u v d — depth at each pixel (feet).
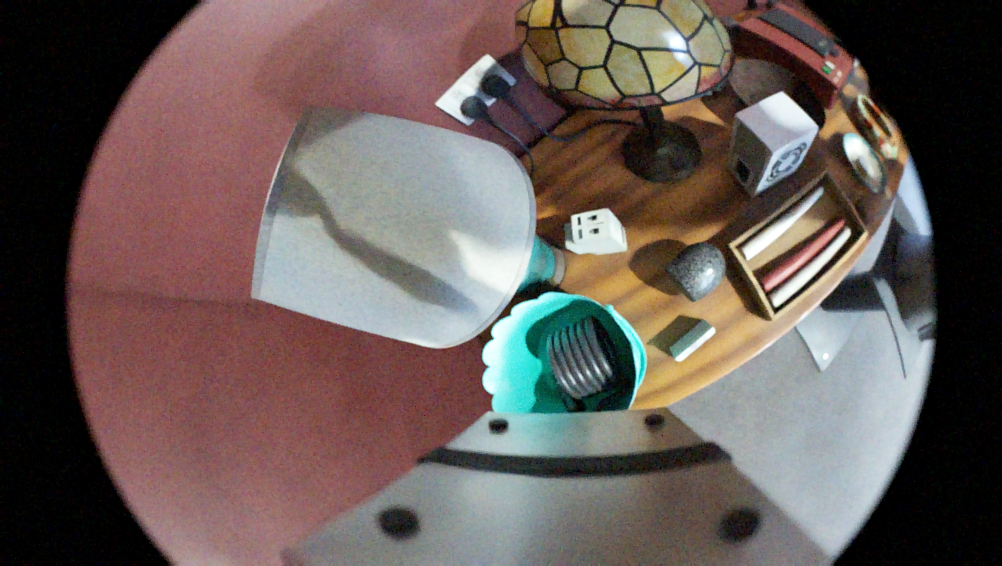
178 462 0.451
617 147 1.170
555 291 1.361
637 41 0.292
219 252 1.027
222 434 0.865
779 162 0.501
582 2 0.260
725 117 0.786
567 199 1.343
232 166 0.717
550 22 0.338
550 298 1.008
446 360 2.843
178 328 0.902
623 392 0.963
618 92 0.440
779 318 0.696
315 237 0.370
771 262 0.716
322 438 1.432
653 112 0.733
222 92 0.382
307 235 0.360
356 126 0.382
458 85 0.973
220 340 1.187
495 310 0.677
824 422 1.305
